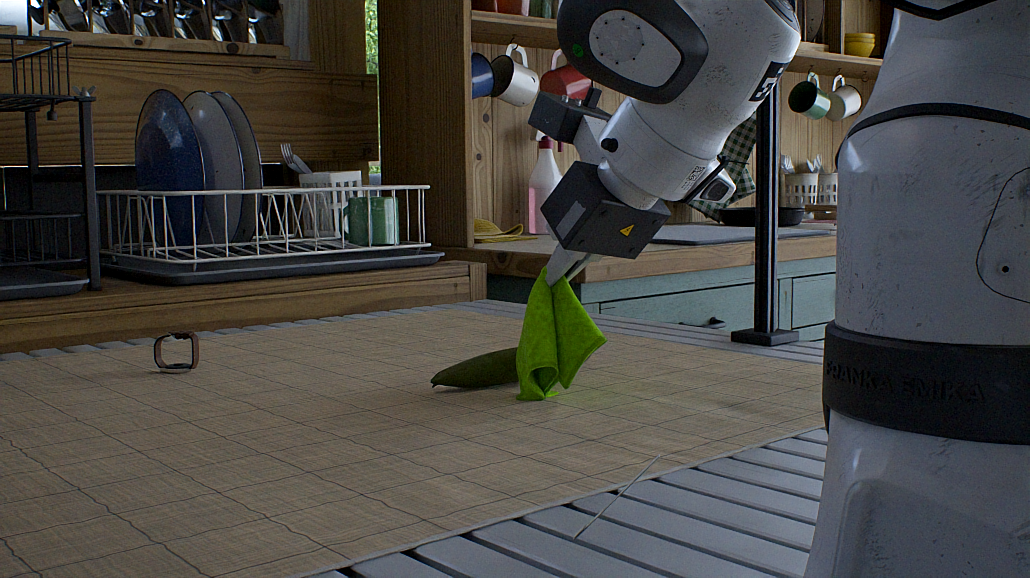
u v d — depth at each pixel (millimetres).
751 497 673
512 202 2453
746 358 1160
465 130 2000
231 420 895
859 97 3025
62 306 1348
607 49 769
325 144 2143
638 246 921
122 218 2037
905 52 467
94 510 654
